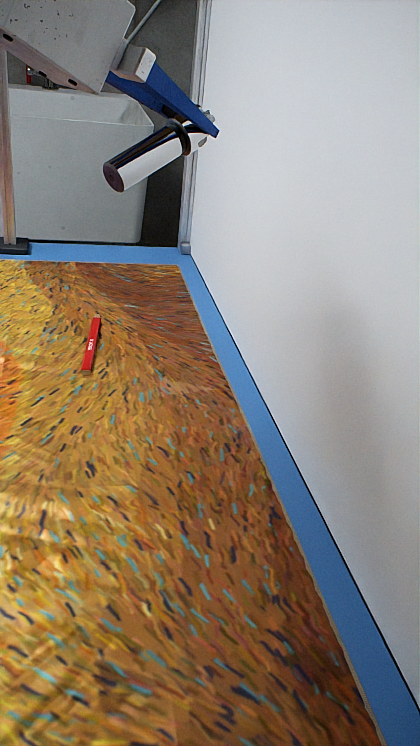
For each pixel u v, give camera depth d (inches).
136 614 19.82
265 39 30.70
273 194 29.74
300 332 26.57
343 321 22.54
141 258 46.71
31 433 27.18
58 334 35.13
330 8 23.46
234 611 20.29
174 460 26.58
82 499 23.99
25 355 32.79
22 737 16.33
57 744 16.26
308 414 25.81
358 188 21.34
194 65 42.74
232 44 36.41
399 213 18.81
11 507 23.26
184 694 17.73
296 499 25.29
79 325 36.33
